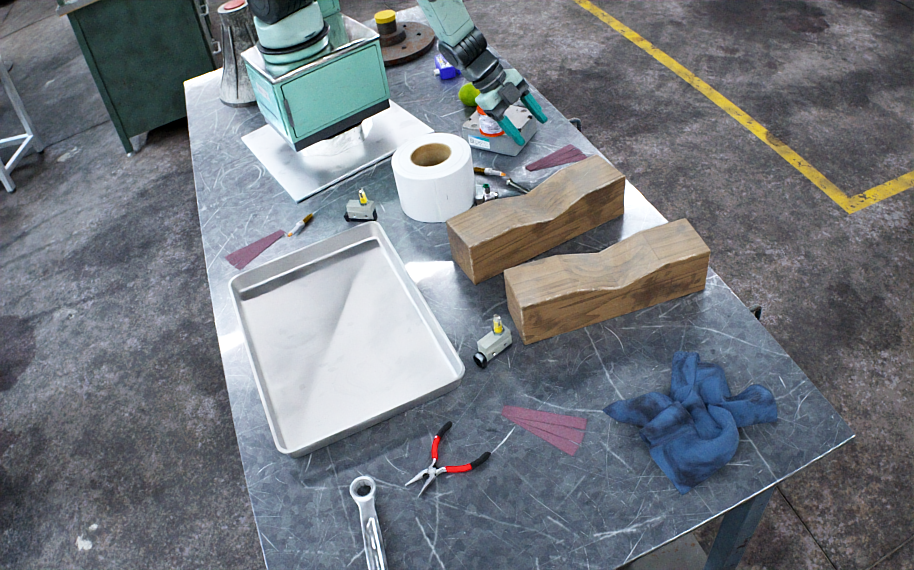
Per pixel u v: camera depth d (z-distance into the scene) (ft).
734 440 3.076
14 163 11.187
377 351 3.824
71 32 16.893
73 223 10.169
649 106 10.317
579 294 3.583
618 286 3.643
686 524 2.926
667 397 3.257
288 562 3.018
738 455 3.121
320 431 3.500
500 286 4.058
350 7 14.392
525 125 4.906
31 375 7.971
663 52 11.472
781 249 7.941
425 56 6.162
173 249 9.310
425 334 3.868
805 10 12.356
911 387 6.377
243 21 5.637
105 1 9.473
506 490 3.163
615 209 4.297
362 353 3.827
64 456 7.043
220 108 6.026
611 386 3.489
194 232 9.509
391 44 6.215
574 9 13.009
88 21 9.549
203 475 6.727
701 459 3.070
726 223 8.353
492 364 3.677
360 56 4.772
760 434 3.178
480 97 4.500
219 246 4.637
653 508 3.004
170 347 8.017
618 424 3.331
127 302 8.678
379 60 4.896
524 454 3.283
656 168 9.242
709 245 8.124
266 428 3.553
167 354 7.943
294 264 4.346
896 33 11.546
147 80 10.602
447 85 5.735
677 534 2.901
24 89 14.655
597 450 3.248
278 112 4.734
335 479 3.302
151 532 6.310
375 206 4.711
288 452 3.298
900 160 8.874
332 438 3.396
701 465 3.067
